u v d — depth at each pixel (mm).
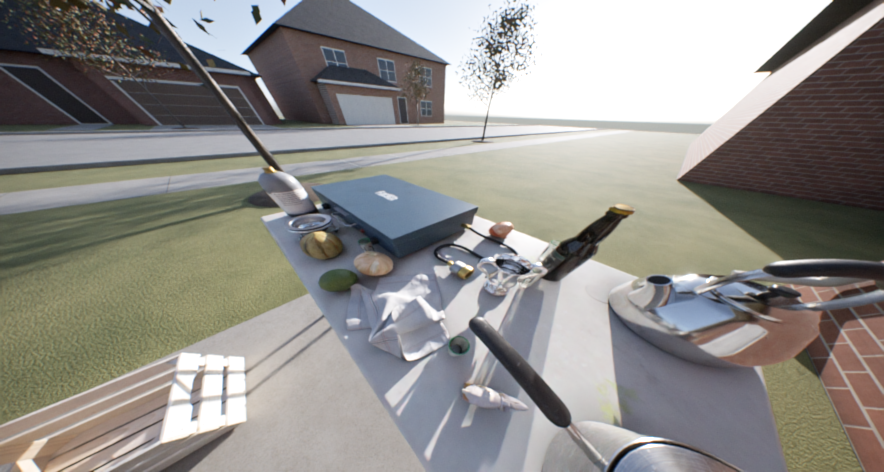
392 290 368
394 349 264
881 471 571
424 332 300
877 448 602
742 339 227
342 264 432
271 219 598
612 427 191
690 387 250
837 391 745
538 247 509
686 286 271
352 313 324
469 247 501
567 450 177
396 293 359
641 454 142
